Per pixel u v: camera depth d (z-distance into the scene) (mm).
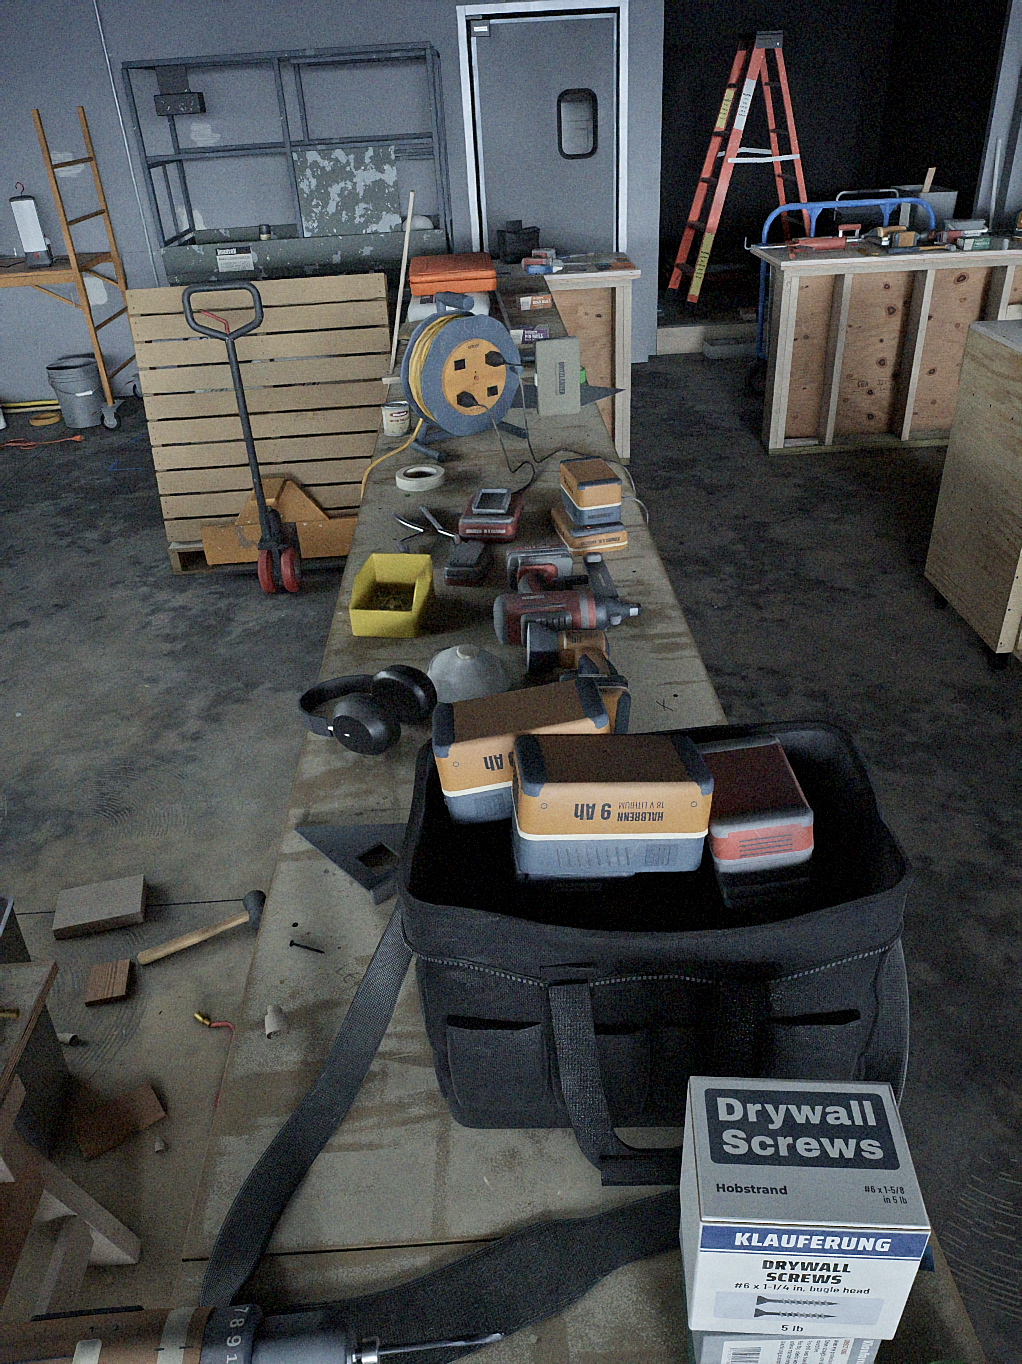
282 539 3798
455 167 6013
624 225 6223
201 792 2824
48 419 6154
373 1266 752
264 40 5612
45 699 3309
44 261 5580
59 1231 1522
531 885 755
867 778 795
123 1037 2097
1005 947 2183
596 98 5909
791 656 3301
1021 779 2683
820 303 4727
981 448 3055
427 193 6084
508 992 736
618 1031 744
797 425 5049
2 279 5453
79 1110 1948
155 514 4726
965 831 2517
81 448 5698
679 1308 715
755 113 7737
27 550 4429
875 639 3368
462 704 852
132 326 3789
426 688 1343
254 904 2349
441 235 5488
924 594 3630
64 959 2297
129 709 3227
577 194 6186
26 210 5431
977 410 3063
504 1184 804
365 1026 900
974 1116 1838
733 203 8008
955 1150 1783
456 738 797
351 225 5444
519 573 1672
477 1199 794
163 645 3592
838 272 4521
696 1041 746
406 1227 777
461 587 1754
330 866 1145
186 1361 466
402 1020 951
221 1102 883
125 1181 1814
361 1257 758
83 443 5780
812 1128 570
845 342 4832
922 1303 708
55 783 2896
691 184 7945
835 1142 561
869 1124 570
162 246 5444
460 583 1750
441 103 5724
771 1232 528
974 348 3053
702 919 1009
